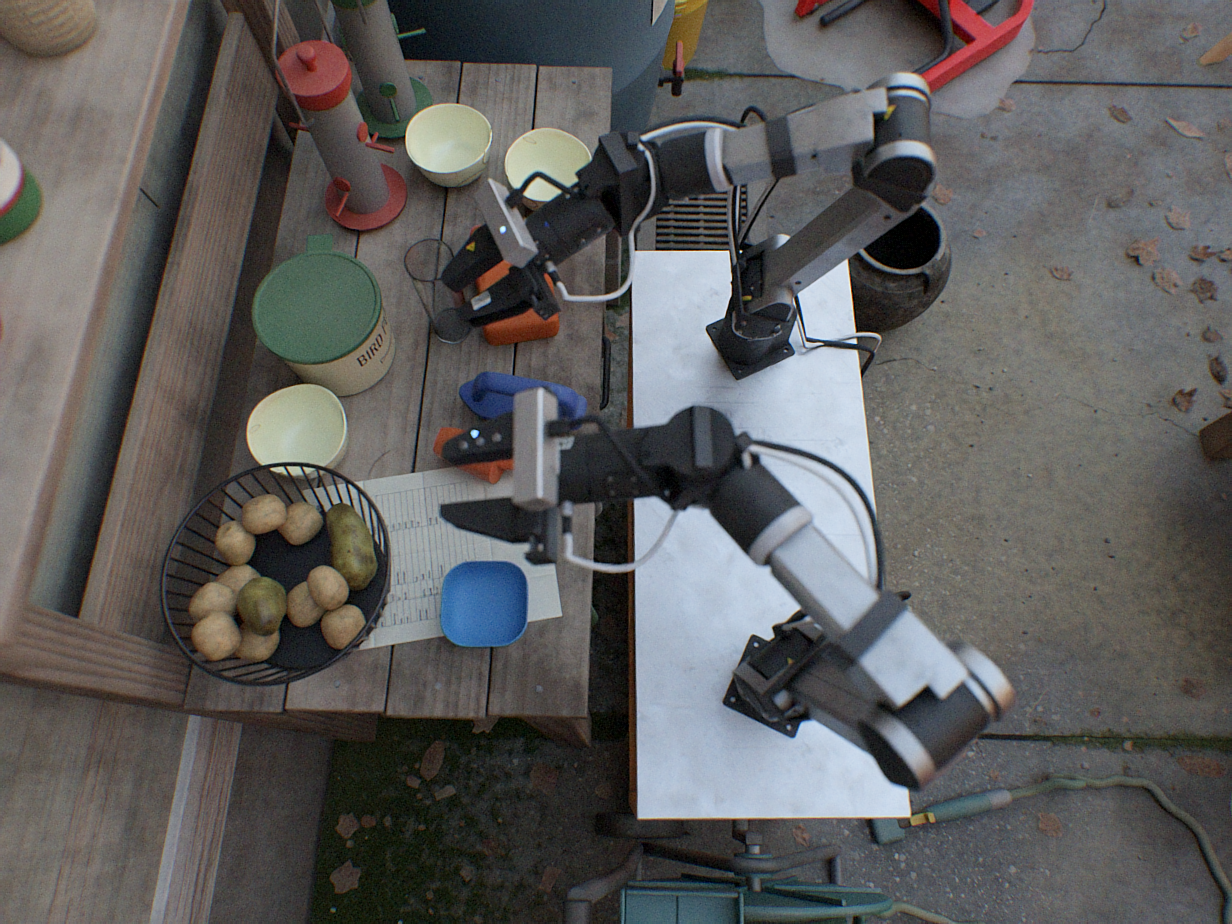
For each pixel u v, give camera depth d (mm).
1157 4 2495
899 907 1601
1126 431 2022
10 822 864
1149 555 1917
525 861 1692
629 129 1691
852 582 612
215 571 1037
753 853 1322
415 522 1059
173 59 717
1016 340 2106
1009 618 1866
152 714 1122
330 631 966
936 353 2092
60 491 920
